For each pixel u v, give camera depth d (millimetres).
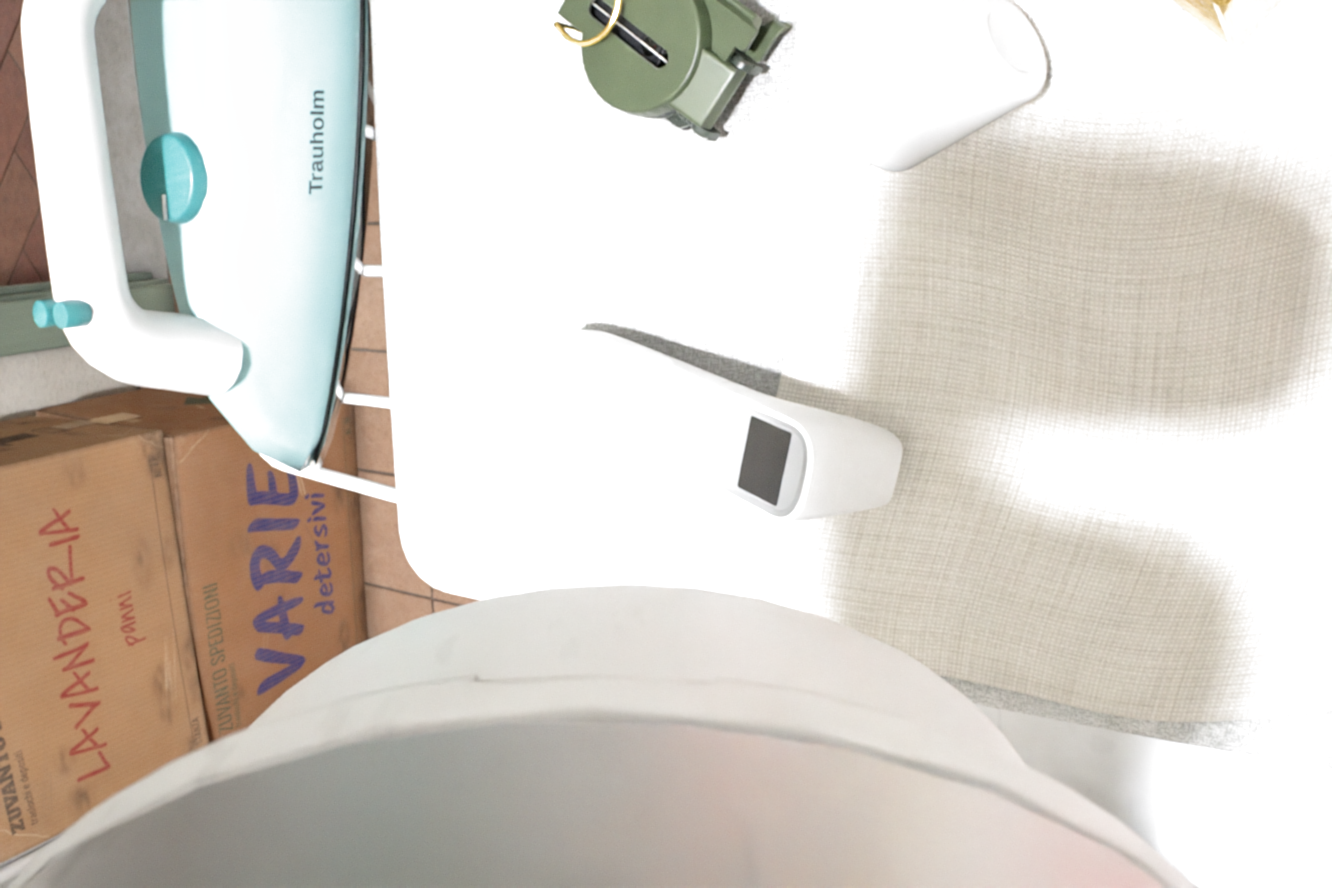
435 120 480
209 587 1560
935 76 323
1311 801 452
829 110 389
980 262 374
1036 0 347
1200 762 475
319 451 574
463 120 472
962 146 369
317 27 484
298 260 512
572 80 441
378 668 83
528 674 75
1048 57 348
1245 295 334
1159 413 354
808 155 397
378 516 1797
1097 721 386
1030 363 371
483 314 487
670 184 429
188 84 473
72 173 430
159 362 473
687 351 439
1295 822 457
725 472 391
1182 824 484
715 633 83
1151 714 373
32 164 2118
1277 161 321
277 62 475
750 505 383
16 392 1724
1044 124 355
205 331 494
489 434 498
